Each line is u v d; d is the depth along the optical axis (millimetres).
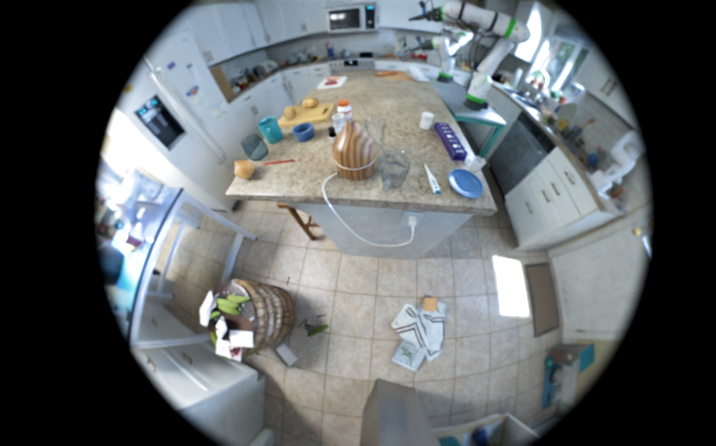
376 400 543
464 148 471
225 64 1182
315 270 1149
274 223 1361
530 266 1089
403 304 1023
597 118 496
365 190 409
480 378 686
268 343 627
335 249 1240
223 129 1074
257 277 1095
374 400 566
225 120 1067
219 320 513
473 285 1066
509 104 1152
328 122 607
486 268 1128
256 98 1512
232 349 464
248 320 568
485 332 869
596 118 506
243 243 1246
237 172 398
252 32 1135
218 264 1121
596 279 559
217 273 1076
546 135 792
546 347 689
